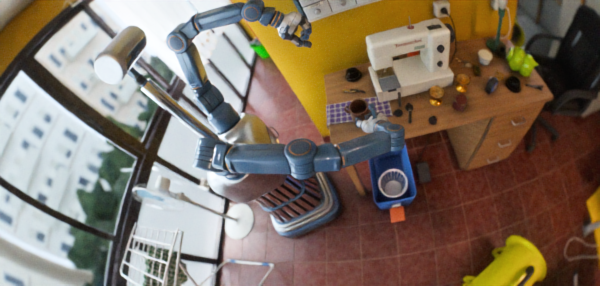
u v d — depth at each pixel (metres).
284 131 2.191
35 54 0.591
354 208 1.476
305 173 0.613
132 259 0.950
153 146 1.423
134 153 1.276
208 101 0.905
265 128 1.031
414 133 0.789
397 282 1.063
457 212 1.092
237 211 1.903
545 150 0.830
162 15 1.495
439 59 0.726
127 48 0.476
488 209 0.973
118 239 0.991
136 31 0.522
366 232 1.344
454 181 1.202
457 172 1.217
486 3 0.667
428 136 1.462
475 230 0.964
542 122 0.861
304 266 1.404
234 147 0.671
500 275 0.546
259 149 0.649
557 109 0.541
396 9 0.858
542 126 0.904
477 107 0.684
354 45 1.078
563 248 0.439
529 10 1.227
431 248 1.071
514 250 0.578
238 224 1.811
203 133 0.842
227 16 0.600
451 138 1.318
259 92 2.761
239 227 1.797
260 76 2.966
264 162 0.623
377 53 0.769
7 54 0.370
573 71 0.444
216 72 2.372
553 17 0.823
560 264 0.403
